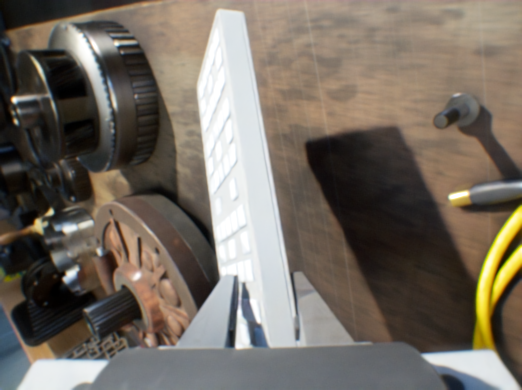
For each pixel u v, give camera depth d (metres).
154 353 0.062
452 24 0.167
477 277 0.199
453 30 0.167
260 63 0.260
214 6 0.272
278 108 0.262
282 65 0.247
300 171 0.268
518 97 0.158
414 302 0.235
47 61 0.320
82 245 0.625
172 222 0.362
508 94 0.160
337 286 0.281
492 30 0.156
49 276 0.774
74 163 0.583
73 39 0.342
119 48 0.345
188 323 0.348
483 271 0.188
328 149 0.244
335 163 0.244
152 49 0.349
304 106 0.246
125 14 0.362
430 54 0.179
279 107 0.261
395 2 0.181
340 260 0.270
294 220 0.290
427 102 0.188
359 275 0.261
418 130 0.197
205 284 0.343
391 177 0.218
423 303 0.231
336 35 0.211
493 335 0.203
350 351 0.061
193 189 0.380
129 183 0.492
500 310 0.196
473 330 0.211
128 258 0.411
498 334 0.201
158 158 0.411
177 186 0.402
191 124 0.344
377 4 0.188
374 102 0.209
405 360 0.056
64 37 0.356
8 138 1.023
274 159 0.283
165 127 0.379
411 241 0.222
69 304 0.855
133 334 0.634
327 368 0.055
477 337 0.204
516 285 0.185
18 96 0.335
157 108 0.375
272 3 0.234
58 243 0.748
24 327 0.791
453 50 0.170
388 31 0.189
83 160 0.433
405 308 0.242
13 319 0.818
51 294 0.825
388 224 0.230
